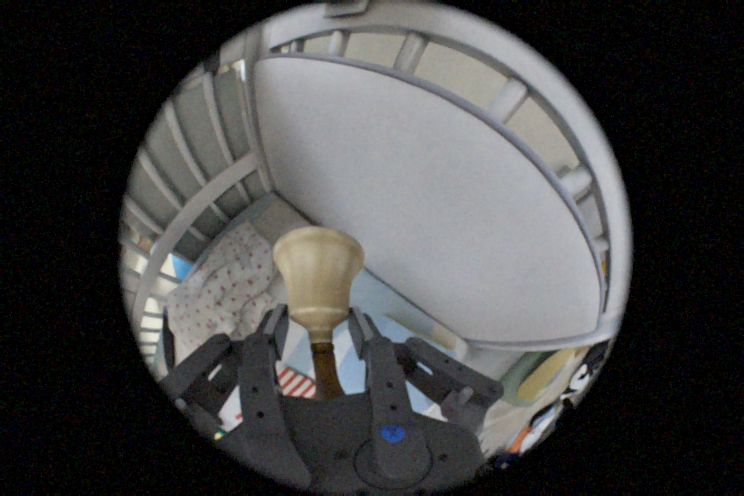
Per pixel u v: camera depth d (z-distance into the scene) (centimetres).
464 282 14.3
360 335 7.2
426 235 13.1
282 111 9.8
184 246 13.4
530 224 5.9
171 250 9.1
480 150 5.5
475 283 13.3
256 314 17.4
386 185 11.4
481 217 8.4
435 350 5.9
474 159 6.1
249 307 17.2
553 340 8.1
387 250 19.1
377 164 10.3
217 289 12.2
